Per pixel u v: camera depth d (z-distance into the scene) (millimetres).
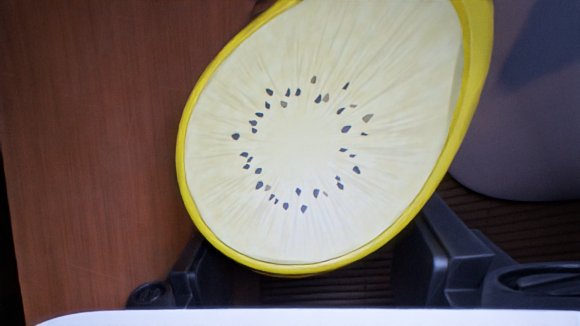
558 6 123
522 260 194
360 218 77
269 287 237
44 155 281
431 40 70
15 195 297
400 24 71
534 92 132
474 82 69
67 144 273
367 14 72
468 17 69
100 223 275
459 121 70
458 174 176
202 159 86
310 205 80
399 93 72
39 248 298
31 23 266
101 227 275
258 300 244
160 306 79
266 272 91
